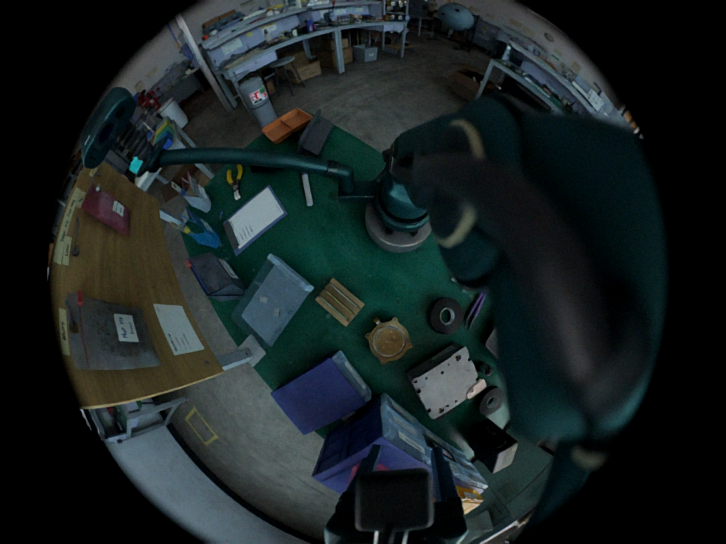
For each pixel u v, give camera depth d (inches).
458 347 13.38
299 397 12.65
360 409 14.13
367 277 16.36
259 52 33.25
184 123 69.45
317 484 34.20
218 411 39.67
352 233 17.17
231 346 44.06
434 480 3.73
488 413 12.57
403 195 10.89
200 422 38.18
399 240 14.98
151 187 61.13
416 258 16.53
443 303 14.96
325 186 18.27
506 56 28.10
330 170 11.21
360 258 16.70
